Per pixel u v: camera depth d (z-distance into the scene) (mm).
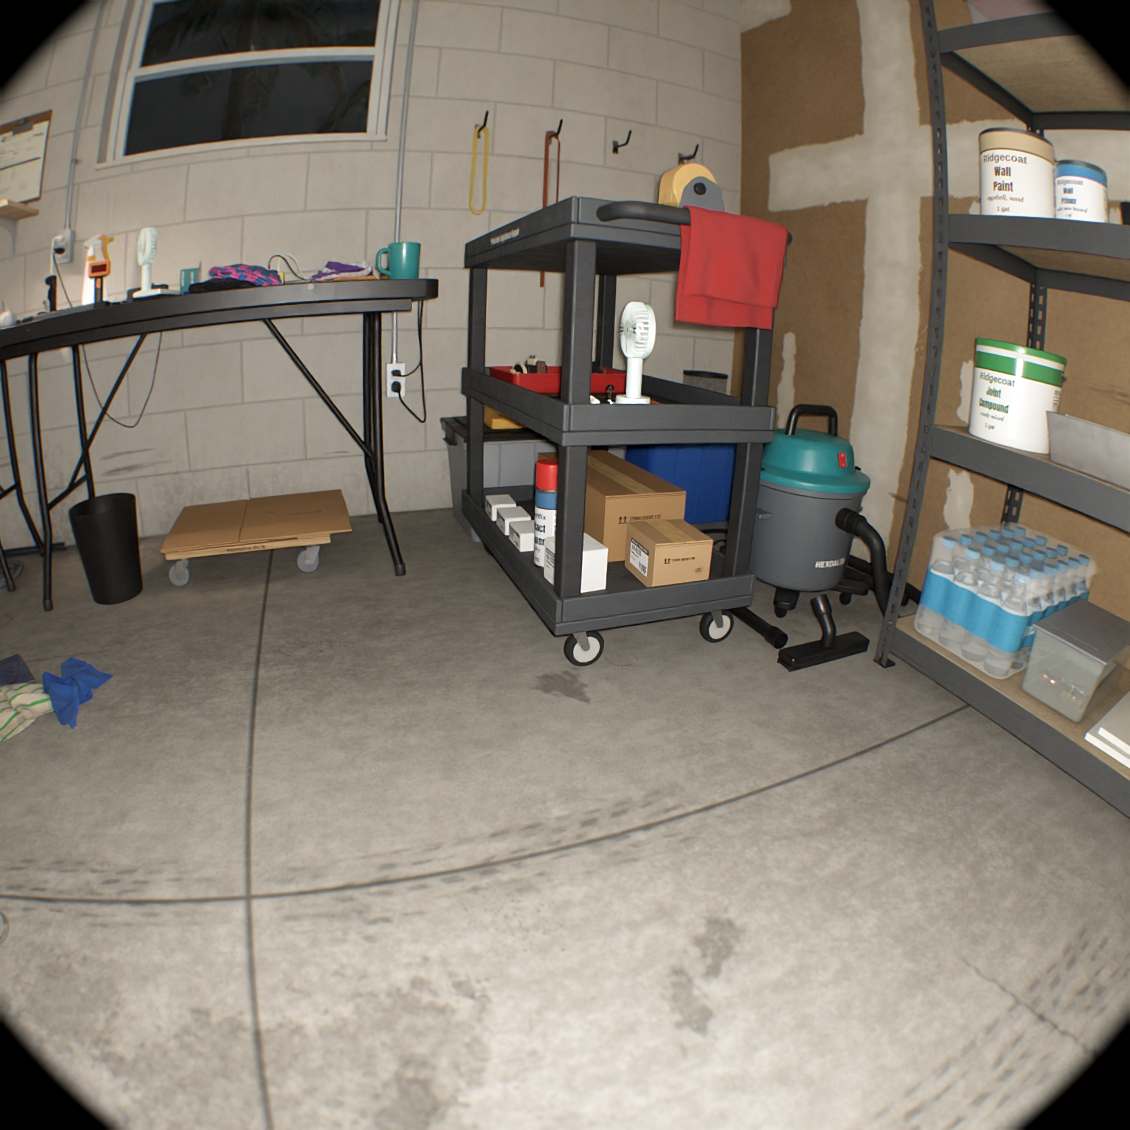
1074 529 1179
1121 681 983
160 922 592
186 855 709
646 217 870
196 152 1490
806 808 885
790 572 1485
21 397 1524
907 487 1703
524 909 711
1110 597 1088
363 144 1700
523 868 777
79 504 1368
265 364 1846
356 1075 464
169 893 640
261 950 595
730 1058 504
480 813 873
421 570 1706
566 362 1020
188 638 1271
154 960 535
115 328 1184
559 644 1362
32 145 1217
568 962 636
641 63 1885
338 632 1357
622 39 1825
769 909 705
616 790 934
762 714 1129
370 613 1453
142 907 604
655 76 1921
